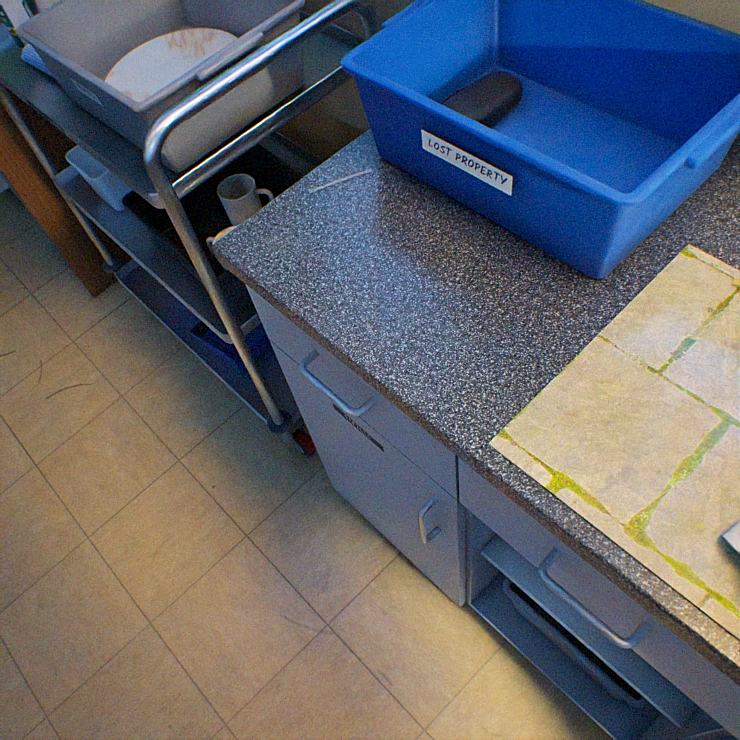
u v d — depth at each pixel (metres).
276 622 1.481
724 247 0.714
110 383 1.909
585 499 0.592
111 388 1.899
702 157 0.600
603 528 0.576
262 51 0.905
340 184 0.859
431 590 1.465
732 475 0.582
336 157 0.888
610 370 0.655
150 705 1.428
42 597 1.598
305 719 1.367
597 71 0.821
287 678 1.415
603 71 0.814
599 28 0.784
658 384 0.639
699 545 0.555
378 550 1.531
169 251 1.402
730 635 0.518
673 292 0.691
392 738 1.324
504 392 0.664
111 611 1.553
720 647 0.515
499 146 0.653
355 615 1.463
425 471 0.865
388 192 0.838
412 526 1.153
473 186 0.757
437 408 0.666
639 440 0.612
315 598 1.496
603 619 0.728
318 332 0.742
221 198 1.344
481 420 0.652
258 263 0.809
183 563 1.588
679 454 0.599
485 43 0.896
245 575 1.549
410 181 0.842
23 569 1.645
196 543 1.610
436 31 0.827
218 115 0.987
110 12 1.134
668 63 0.747
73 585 1.602
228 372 1.668
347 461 1.199
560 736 1.279
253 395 1.620
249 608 1.507
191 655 1.472
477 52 0.895
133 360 1.940
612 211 0.612
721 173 0.770
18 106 1.599
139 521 1.665
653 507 0.578
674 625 0.540
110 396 1.884
